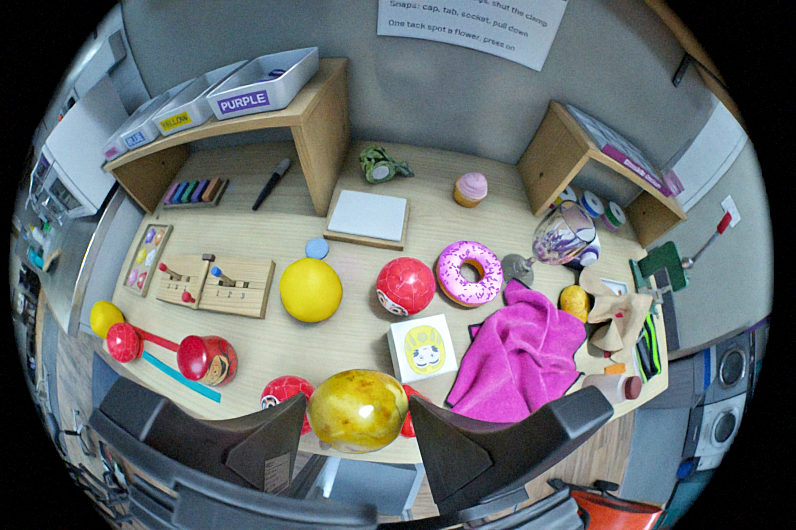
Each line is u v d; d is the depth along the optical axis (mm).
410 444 248
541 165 381
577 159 274
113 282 279
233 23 185
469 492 53
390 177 415
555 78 264
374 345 301
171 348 261
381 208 368
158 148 199
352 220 355
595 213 403
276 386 212
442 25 227
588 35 150
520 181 462
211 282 296
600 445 782
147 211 352
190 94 210
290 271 247
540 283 357
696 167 446
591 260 320
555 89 285
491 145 453
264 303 300
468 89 340
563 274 368
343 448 106
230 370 241
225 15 161
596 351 307
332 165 367
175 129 188
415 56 292
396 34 252
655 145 267
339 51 286
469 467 56
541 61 241
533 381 263
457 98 362
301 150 249
